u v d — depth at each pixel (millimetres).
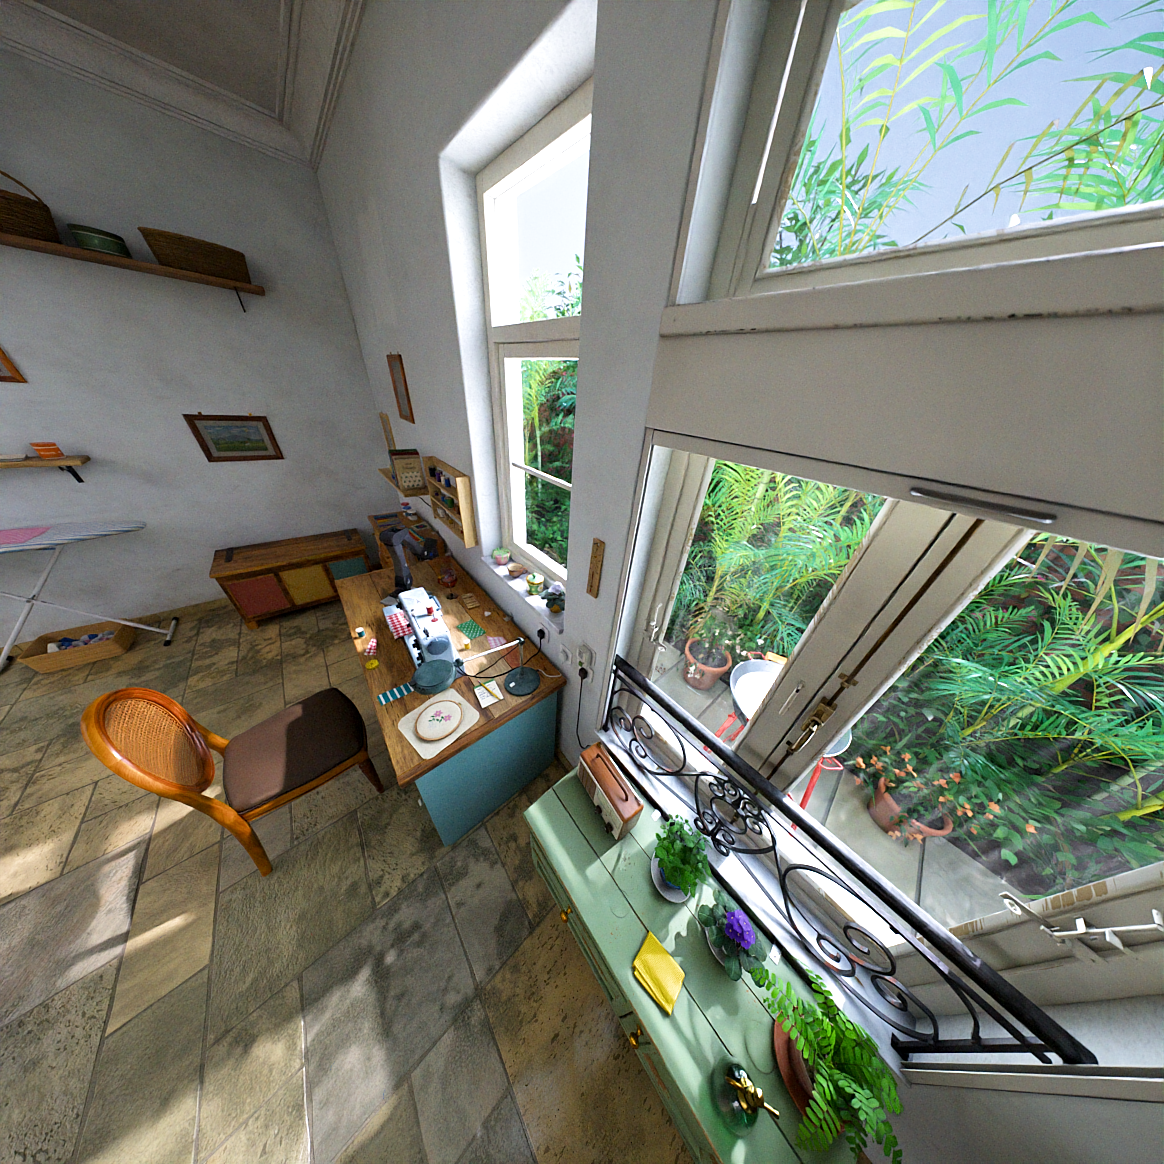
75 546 2054
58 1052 941
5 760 1566
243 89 1626
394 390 2101
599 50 555
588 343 769
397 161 1203
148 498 2161
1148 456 297
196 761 1156
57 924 1146
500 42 703
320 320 2315
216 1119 880
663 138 522
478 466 1552
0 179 1467
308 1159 848
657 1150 900
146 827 1398
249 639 2379
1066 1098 500
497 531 1798
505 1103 938
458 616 1706
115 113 1563
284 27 1280
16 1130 844
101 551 2131
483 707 1237
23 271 1586
